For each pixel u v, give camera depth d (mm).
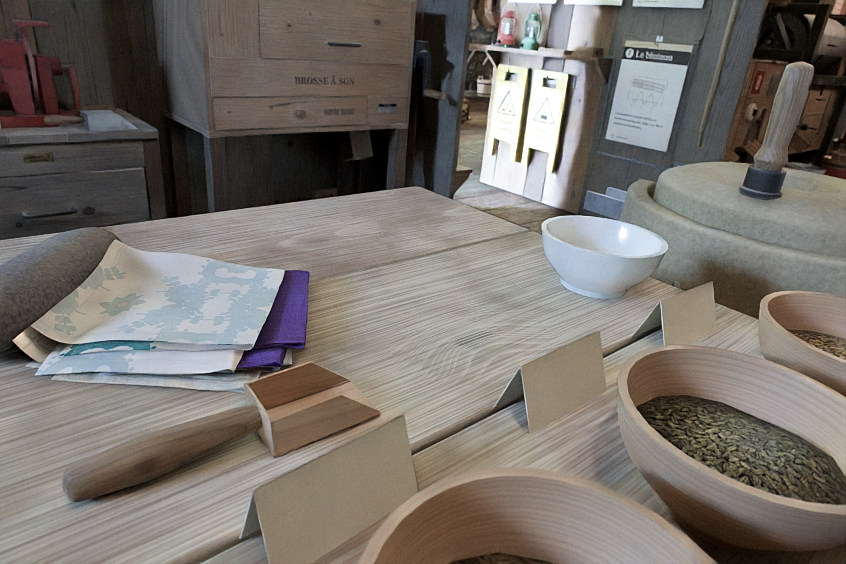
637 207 868
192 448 296
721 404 348
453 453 333
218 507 282
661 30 2937
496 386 401
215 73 1728
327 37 1921
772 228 731
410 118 2554
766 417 343
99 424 330
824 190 877
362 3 1960
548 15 3431
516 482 236
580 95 3372
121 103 2025
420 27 2386
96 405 345
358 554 264
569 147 3503
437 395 385
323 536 262
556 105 3459
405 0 2067
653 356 343
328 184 2708
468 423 366
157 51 2038
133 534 264
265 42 1792
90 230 487
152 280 470
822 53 4455
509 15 3539
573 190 3544
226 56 1731
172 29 1840
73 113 1753
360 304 500
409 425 353
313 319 468
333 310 485
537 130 3606
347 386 376
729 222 765
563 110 3444
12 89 1572
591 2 3171
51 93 1693
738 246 722
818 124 4893
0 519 265
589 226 620
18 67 1563
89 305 426
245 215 695
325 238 645
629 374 322
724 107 2775
